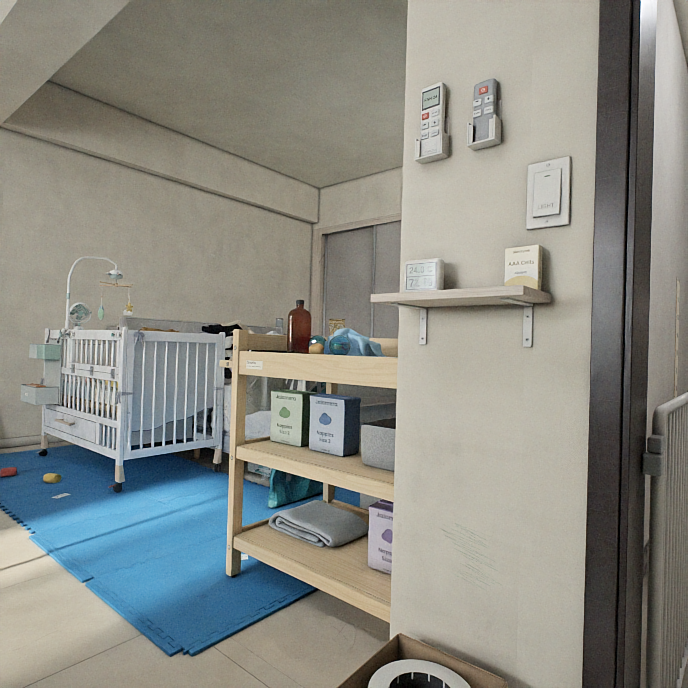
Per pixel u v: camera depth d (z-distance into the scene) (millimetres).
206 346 3159
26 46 2666
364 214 5847
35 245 3950
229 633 1430
